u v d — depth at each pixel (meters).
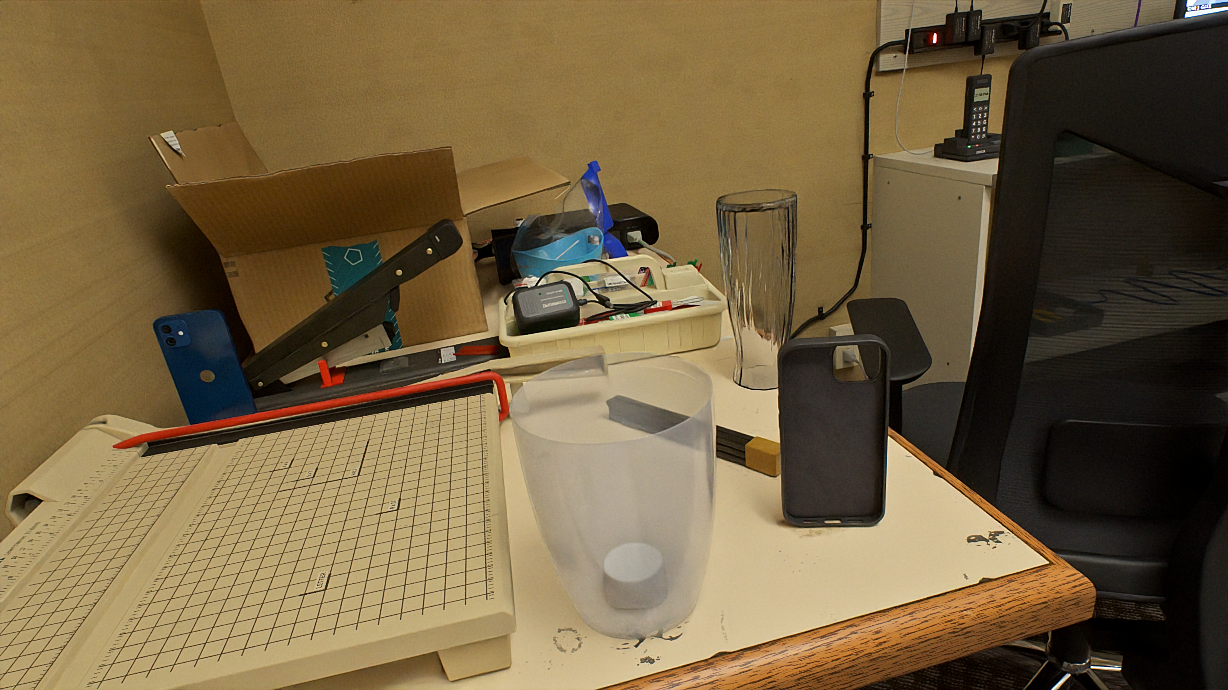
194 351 0.758
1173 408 0.703
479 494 0.523
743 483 0.589
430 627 0.399
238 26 1.363
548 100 1.540
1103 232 0.620
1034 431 0.767
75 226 0.773
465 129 1.521
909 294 1.722
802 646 0.424
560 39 1.504
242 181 0.774
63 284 0.730
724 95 1.625
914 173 1.615
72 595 0.464
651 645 0.436
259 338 0.945
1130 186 0.592
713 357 0.843
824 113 1.695
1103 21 1.761
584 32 1.510
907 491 0.553
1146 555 0.753
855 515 0.525
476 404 0.671
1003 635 0.448
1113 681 1.052
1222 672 0.671
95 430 0.647
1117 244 0.621
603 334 0.832
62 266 0.735
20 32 0.740
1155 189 0.587
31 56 0.751
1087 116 0.567
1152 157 0.564
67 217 0.761
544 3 1.473
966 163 1.517
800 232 1.788
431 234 0.829
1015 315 0.685
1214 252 0.599
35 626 0.439
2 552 0.498
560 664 0.431
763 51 1.611
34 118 0.735
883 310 1.045
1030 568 0.462
